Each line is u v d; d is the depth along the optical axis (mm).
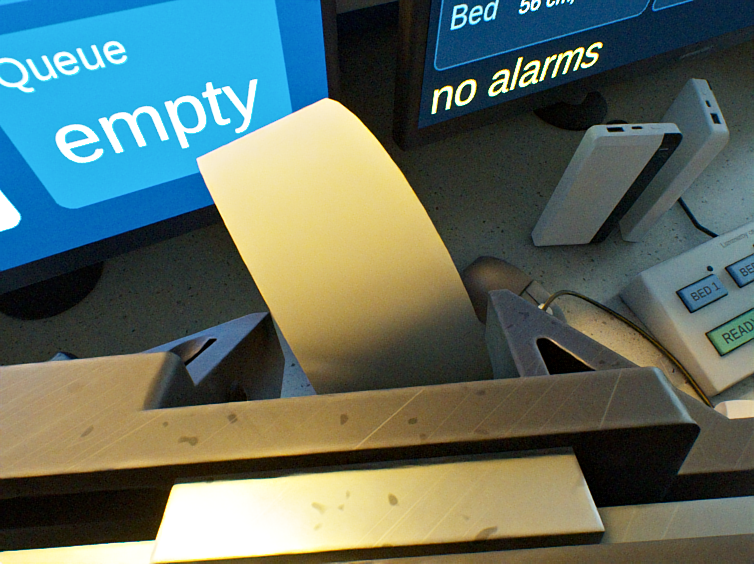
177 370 59
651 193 451
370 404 50
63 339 415
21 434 52
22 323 421
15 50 212
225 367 76
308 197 80
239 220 79
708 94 398
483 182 533
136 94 248
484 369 87
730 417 312
